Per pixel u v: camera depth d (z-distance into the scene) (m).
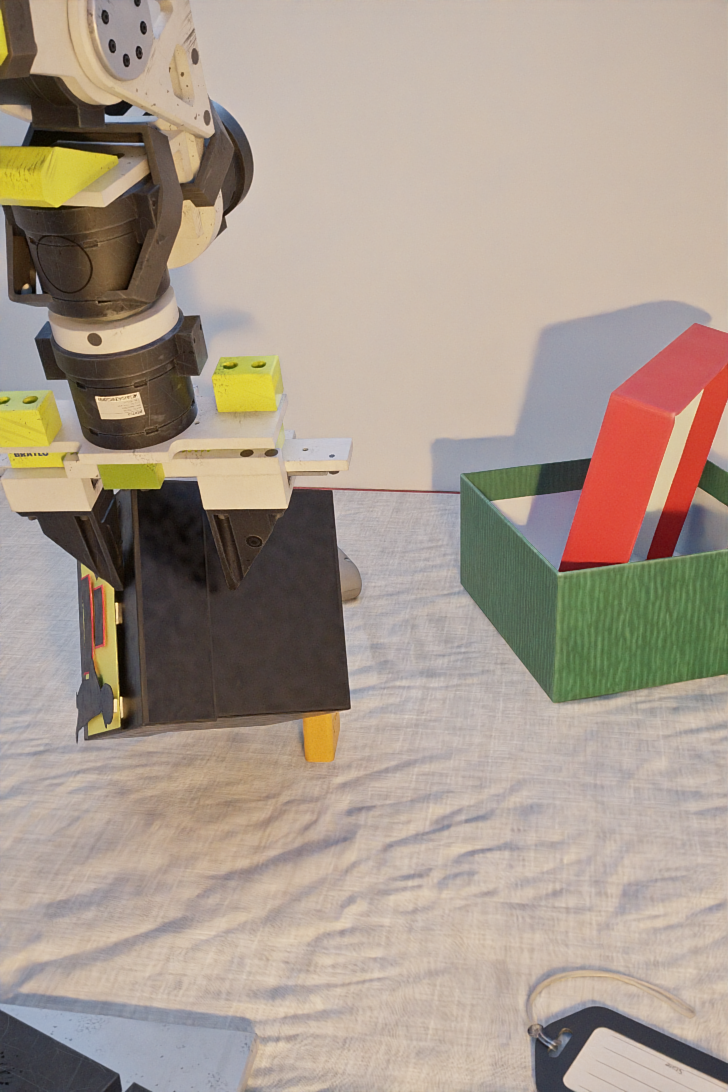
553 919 0.601
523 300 1.083
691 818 0.675
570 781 0.712
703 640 0.805
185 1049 0.520
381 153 1.051
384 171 1.057
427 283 1.092
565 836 0.663
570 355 1.096
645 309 1.067
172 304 0.521
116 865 0.653
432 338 1.112
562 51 0.991
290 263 1.106
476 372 1.118
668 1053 0.515
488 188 1.047
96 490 0.583
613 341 1.084
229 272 1.120
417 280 1.092
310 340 1.134
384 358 1.128
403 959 0.579
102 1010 0.555
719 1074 0.504
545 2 0.978
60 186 0.448
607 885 0.624
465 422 1.141
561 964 0.572
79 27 0.419
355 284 1.104
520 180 1.040
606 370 1.096
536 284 1.074
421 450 1.161
